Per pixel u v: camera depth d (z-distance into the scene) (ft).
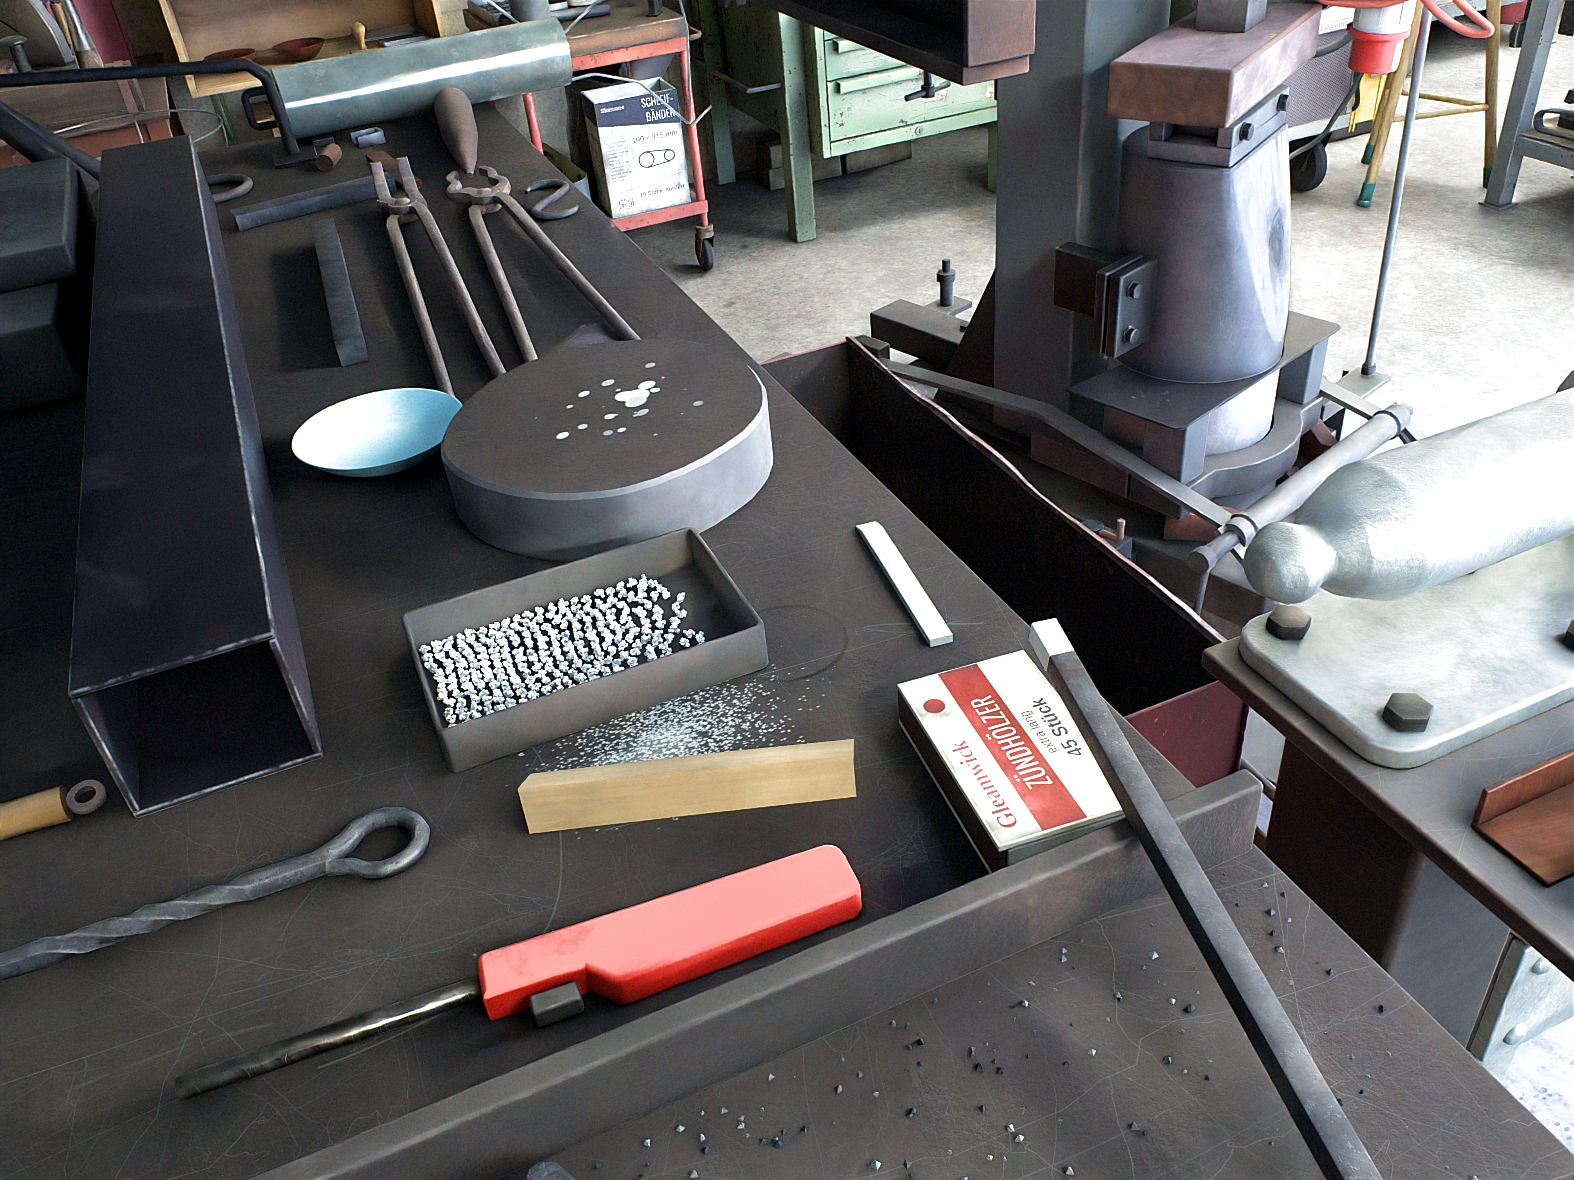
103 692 2.006
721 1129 1.487
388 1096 1.561
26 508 2.867
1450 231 10.001
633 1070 1.454
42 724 2.220
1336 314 8.972
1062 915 1.647
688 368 2.802
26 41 8.881
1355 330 8.745
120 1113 1.573
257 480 2.534
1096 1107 1.470
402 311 3.632
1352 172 11.258
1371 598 1.889
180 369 2.773
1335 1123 1.324
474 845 1.894
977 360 6.199
